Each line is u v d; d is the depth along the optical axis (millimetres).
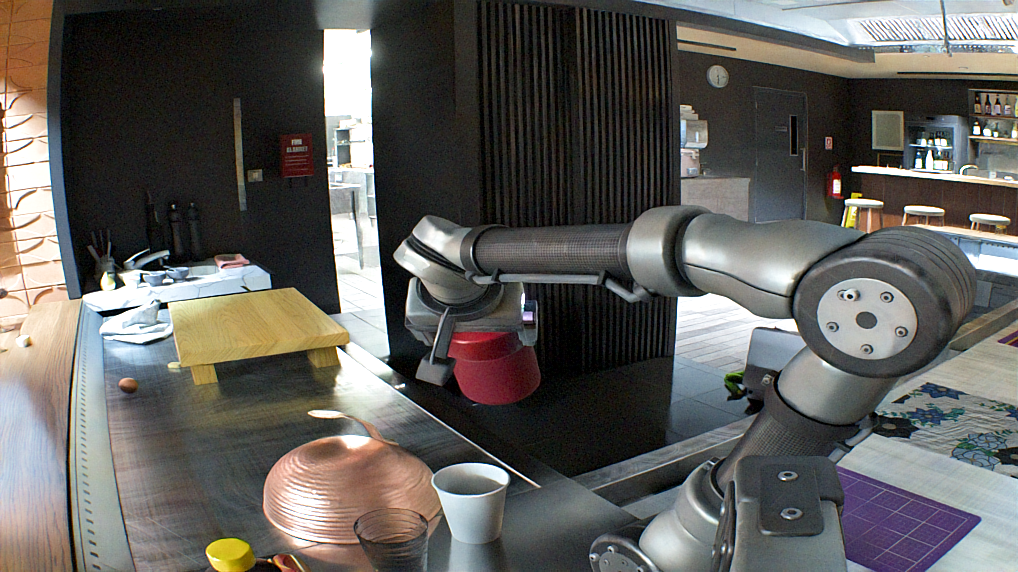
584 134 2798
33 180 1724
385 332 3895
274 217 3951
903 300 249
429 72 2541
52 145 1715
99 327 1743
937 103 6767
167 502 839
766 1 3071
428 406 1239
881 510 817
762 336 2641
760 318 4032
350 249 5909
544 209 2850
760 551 153
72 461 825
